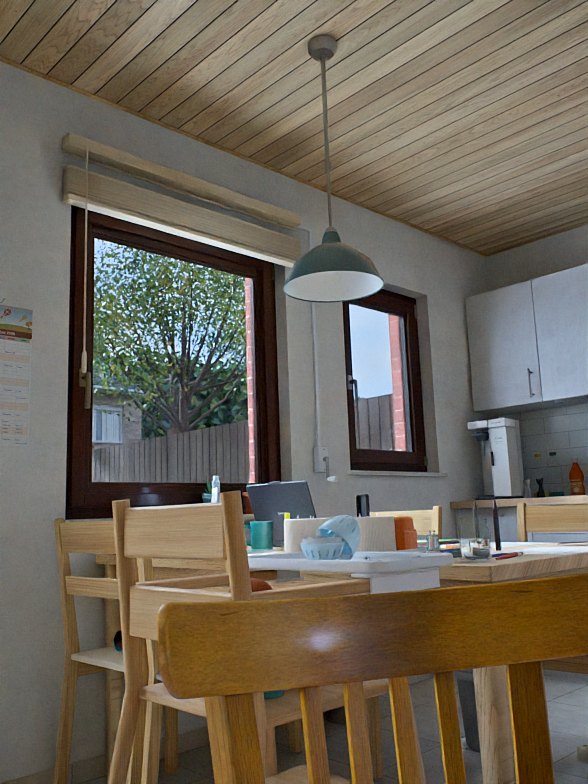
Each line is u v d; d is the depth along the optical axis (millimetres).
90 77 2730
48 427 2526
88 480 2674
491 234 4431
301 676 696
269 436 3300
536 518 2646
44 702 2375
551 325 4059
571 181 3747
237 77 2762
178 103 2920
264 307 3402
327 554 1483
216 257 3259
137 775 1946
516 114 3091
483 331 4379
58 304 2622
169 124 3073
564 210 4111
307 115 3041
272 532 2471
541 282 4128
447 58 2695
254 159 3399
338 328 3667
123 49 2575
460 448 4261
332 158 3416
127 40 2528
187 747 2707
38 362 2536
